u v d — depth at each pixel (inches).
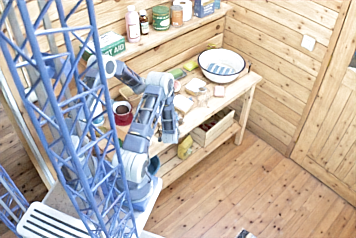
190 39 81.48
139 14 64.57
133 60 71.79
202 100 69.57
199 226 81.16
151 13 66.70
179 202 86.57
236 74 73.75
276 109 89.36
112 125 20.82
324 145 81.15
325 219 79.82
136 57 71.88
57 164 18.91
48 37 15.19
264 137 100.16
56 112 14.17
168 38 75.43
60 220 43.85
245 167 94.07
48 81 12.85
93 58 48.37
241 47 87.66
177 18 65.13
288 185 88.71
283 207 83.66
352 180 78.00
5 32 46.59
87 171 49.42
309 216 80.98
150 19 67.60
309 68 72.39
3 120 112.06
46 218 44.14
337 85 68.12
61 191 50.18
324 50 66.11
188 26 67.64
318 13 62.19
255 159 96.04
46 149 17.50
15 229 43.39
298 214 81.73
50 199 49.10
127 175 42.60
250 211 83.49
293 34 70.95
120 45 58.77
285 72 79.48
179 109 69.80
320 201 84.03
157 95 46.55
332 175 83.33
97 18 57.98
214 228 80.54
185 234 79.71
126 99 69.84
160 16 62.73
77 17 54.77
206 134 83.55
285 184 88.98
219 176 92.18
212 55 82.40
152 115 45.08
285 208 83.39
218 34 89.10
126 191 27.29
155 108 45.55
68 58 17.22
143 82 59.08
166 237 79.30
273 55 79.76
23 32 48.98
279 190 87.67
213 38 88.35
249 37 83.14
